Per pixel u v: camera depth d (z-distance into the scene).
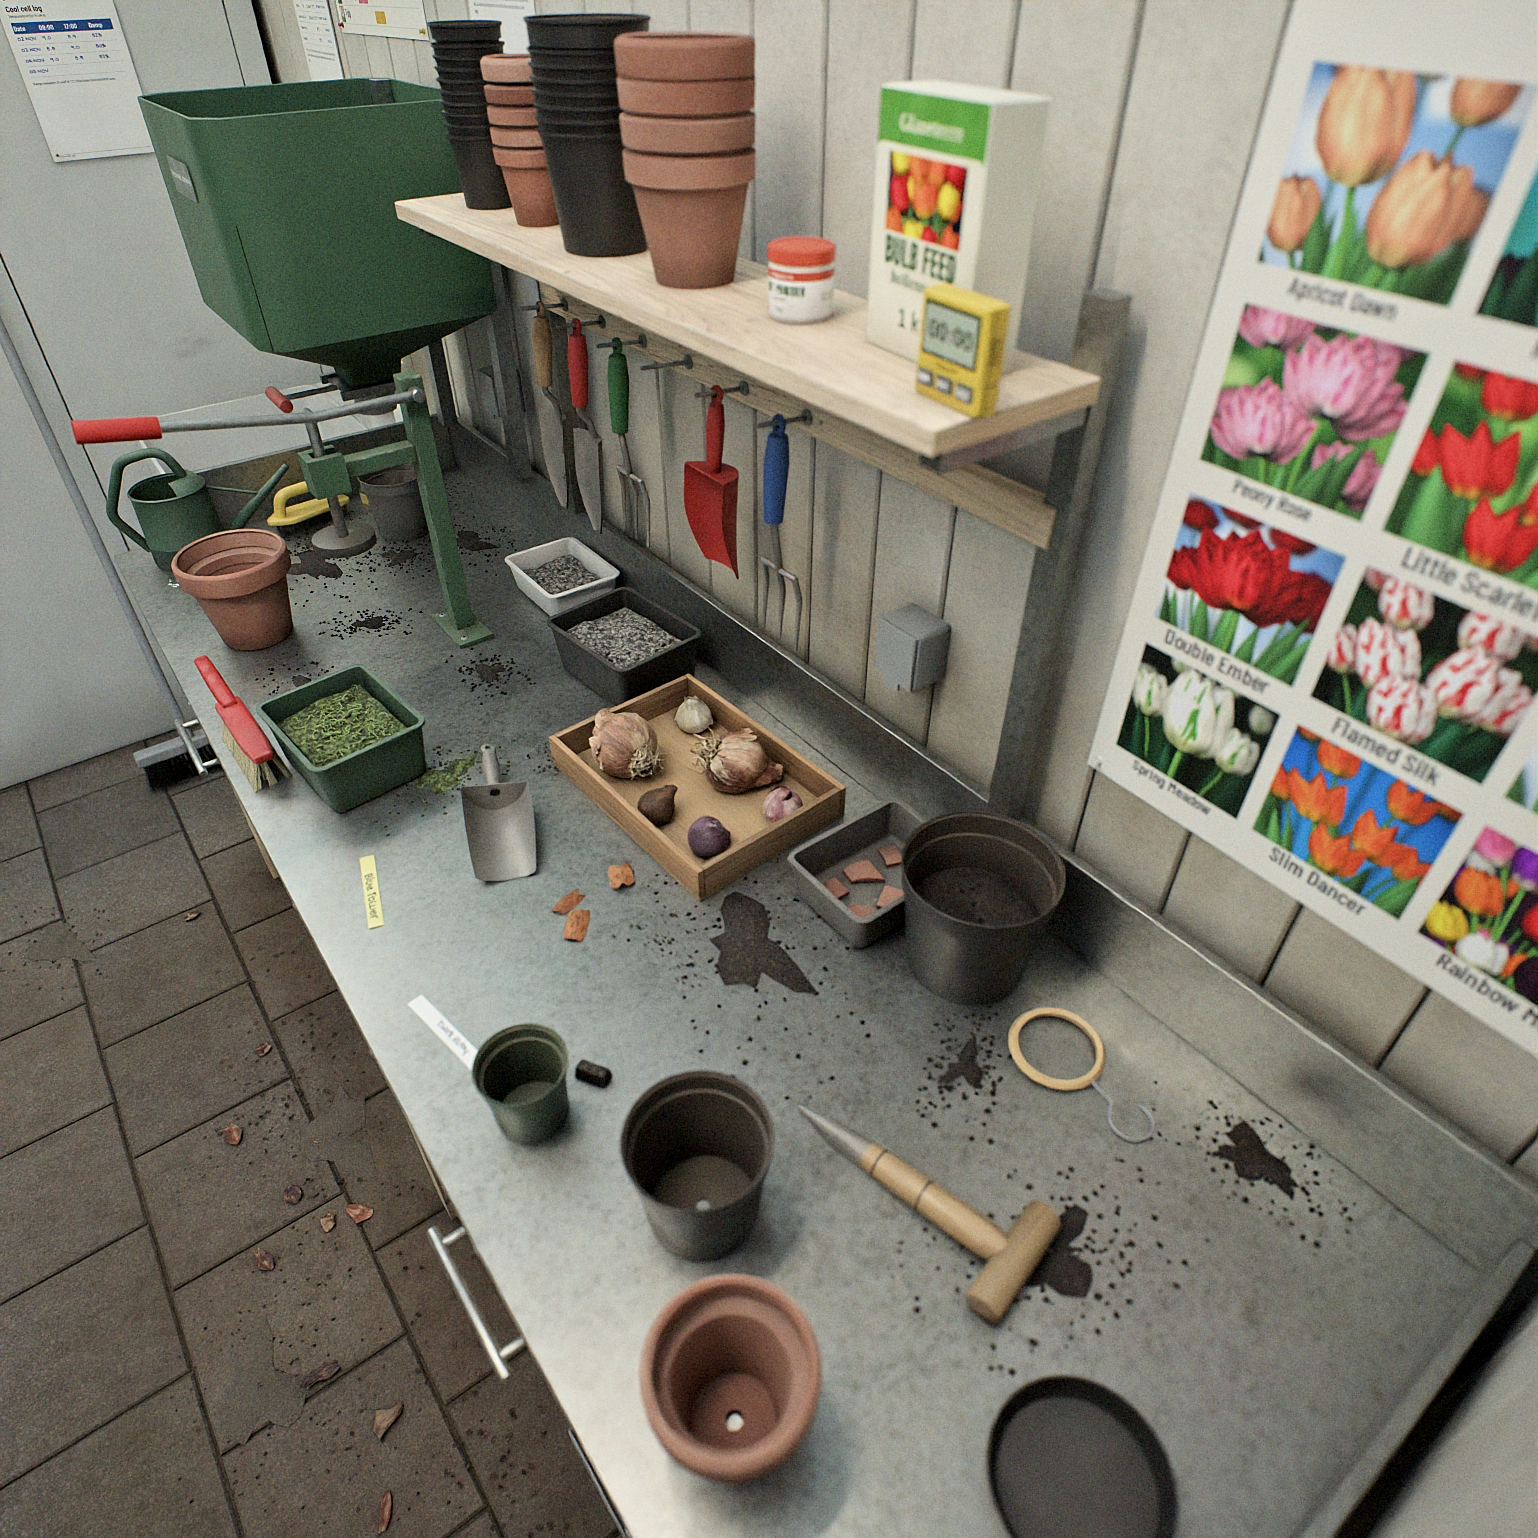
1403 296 0.657
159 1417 1.521
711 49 0.866
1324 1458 0.759
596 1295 0.854
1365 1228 0.897
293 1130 1.895
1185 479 0.838
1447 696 0.734
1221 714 0.899
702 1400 0.784
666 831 1.291
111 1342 1.603
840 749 1.377
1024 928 0.990
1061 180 0.824
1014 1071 1.025
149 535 1.791
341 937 1.161
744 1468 0.655
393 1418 1.520
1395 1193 0.907
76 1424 1.512
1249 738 0.885
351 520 1.996
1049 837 1.119
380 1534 1.410
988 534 1.047
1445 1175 0.856
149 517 1.763
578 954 1.142
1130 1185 0.930
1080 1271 0.867
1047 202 0.842
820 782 1.320
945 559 1.115
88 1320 1.629
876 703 1.327
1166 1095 1.003
